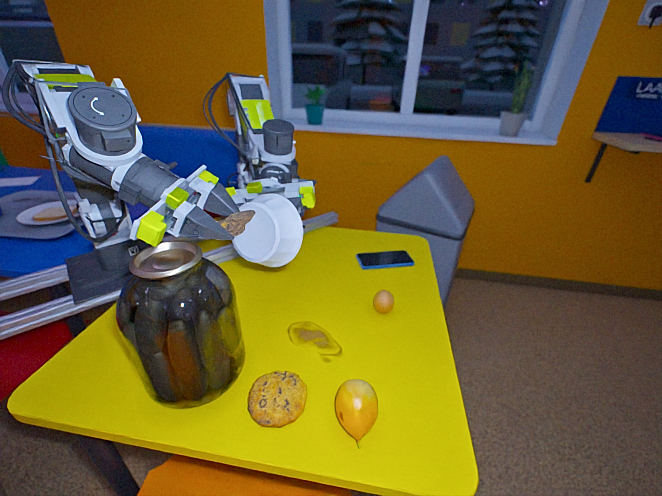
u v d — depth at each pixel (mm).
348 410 418
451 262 1305
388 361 553
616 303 1877
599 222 1739
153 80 1741
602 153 1549
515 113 1568
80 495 977
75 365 527
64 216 968
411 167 1753
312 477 405
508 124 1571
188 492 617
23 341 936
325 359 553
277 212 453
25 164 2072
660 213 1665
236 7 1507
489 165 1682
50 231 920
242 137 777
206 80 1696
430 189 1212
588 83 1436
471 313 1762
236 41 1579
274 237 451
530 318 1740
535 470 1077
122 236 688
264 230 457
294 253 484
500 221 1826
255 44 1573
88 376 510
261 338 591
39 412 456
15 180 1288
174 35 1611
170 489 618
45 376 507
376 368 540
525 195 1730
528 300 1877
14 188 1215
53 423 449
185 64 1672
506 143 1615
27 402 468
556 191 1693
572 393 1340
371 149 1739
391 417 465
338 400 434
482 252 1943
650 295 1903
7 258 797
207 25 1565
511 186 1718
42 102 335
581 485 1042
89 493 983
